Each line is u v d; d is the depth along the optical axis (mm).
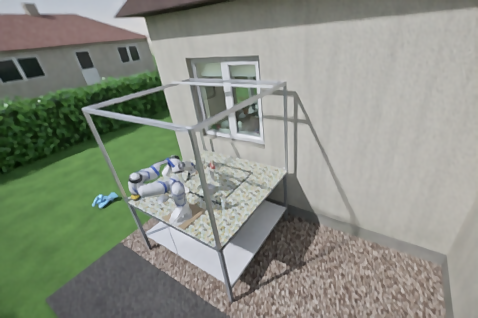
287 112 2488
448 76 1658
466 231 1943
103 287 2473
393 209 2356
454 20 1514
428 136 1895
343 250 2616
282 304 2164
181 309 2201
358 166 2342
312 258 2561
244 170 2811
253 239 2571
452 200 2023
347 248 2634
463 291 1748
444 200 2058
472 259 1723
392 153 2108
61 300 2387
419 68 1724
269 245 2767
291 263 2530
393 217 2397
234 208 2221
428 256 2395
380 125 2052
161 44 3011
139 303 2287
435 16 1552
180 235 2720
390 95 1904
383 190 2319
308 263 2512
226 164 2978
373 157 2218
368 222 2588
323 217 2913
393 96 1896
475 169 1829
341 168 2454
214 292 2323
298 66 2196
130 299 2331
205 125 1394
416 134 1935
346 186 2524
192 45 2750
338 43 1930
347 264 2461
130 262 2723
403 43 1706
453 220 2096
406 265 2392
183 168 2112
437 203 2101
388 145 2094
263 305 2172
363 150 2238
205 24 2523
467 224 1956
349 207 2630
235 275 2210
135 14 2737
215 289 2349
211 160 3109
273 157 2888
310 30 1997
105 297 2373
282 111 2515
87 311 2263
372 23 1748
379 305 2083
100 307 2287
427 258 2412
